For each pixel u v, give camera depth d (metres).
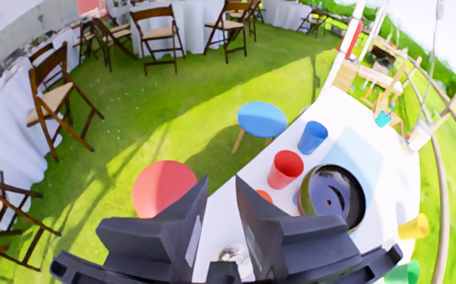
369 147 0.479
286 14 3.463
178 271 0.054
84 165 0.923
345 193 0.349
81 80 1.688
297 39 3.104
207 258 0.275
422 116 1.917
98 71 1.819
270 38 2.835
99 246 0.634
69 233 0.623
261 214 0.073
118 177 0.905
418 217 0.234
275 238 0.052
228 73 1.723
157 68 1.780
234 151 1.035
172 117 1.257
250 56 2.105
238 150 1.104
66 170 0.873
